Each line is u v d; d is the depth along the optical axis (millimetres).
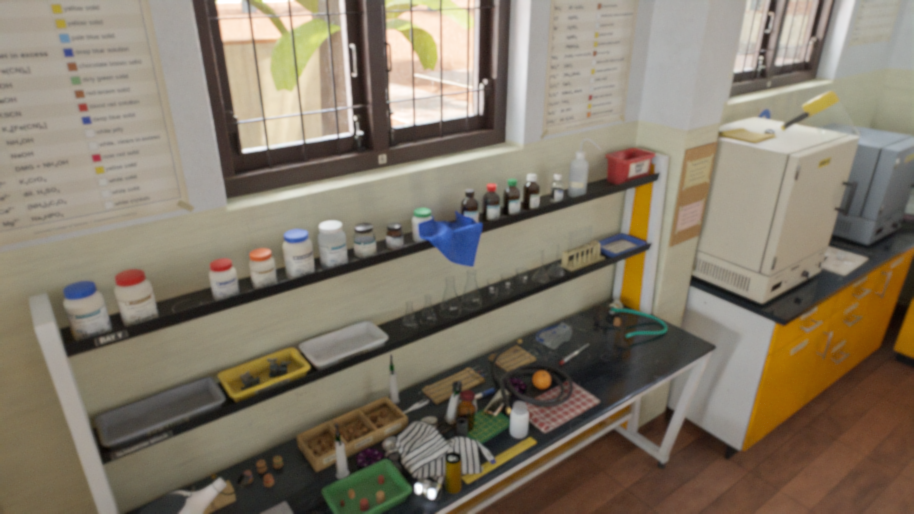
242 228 1783
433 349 2446
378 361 2290
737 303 2860
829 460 3142
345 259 1861
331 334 2048
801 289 2948
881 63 4052
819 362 3262
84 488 1774
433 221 2023
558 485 2990
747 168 2671
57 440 1679
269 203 1806
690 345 2668
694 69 2446
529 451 2080
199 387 1819
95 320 1481
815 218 2798
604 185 2581
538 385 2366
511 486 2703
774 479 3025
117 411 1697
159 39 1486
